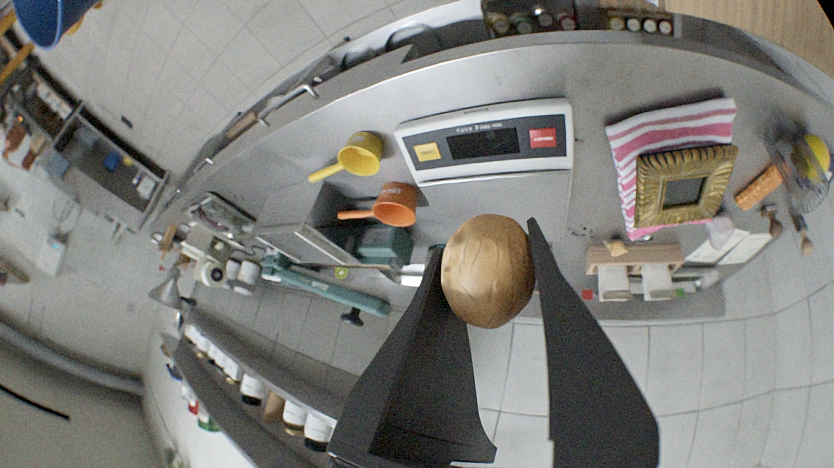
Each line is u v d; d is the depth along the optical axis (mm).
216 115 1359
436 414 75
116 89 928
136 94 1047
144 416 1578
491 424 547
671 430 290
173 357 1101
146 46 683
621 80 139
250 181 452
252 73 1040
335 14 737
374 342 816
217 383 1097
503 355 624
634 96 145
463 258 77
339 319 923
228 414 799
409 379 70
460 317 87
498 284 72
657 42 91
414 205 376
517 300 74
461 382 91
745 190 127
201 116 1364
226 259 962
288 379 778
